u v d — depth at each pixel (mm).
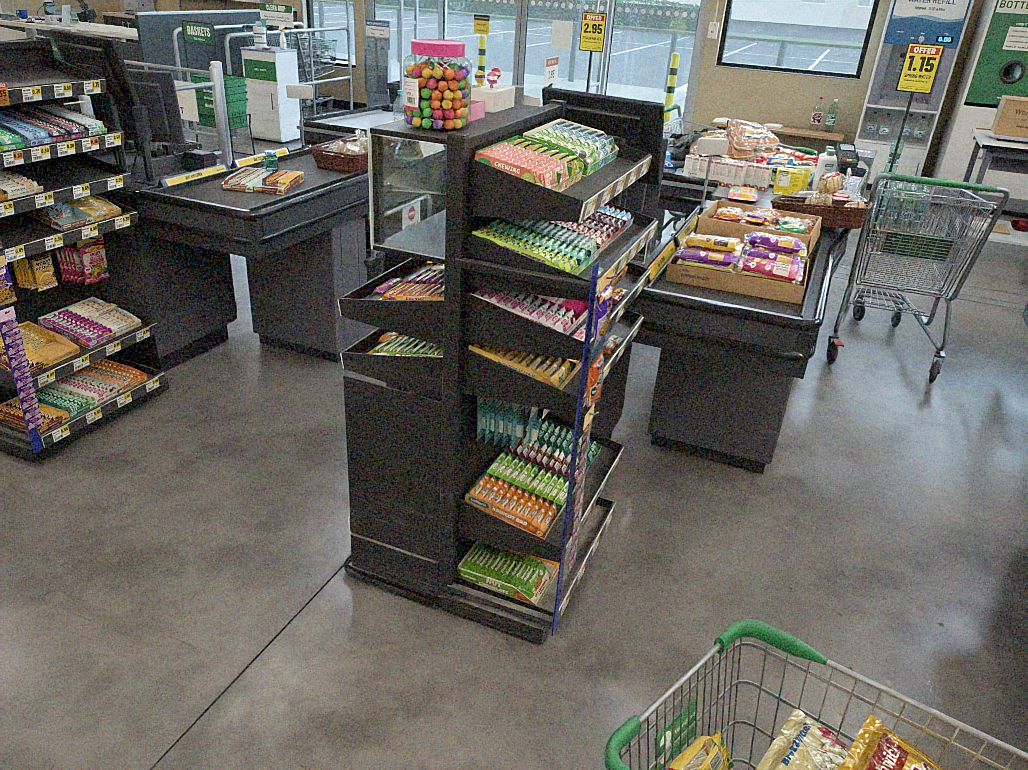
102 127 2955
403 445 2220
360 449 2294
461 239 1846
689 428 3230
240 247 3072
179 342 3698
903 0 7107
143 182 3333
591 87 8282
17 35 3117
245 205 3147
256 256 3059
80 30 8276
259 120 8176
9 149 2642
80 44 2995
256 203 3181
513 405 2128
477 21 9178
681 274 2619
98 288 3405
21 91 2609
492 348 2042
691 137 4370
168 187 3238
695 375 3121
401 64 8920
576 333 1940
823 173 3878
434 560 2369
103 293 3565
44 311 3207
